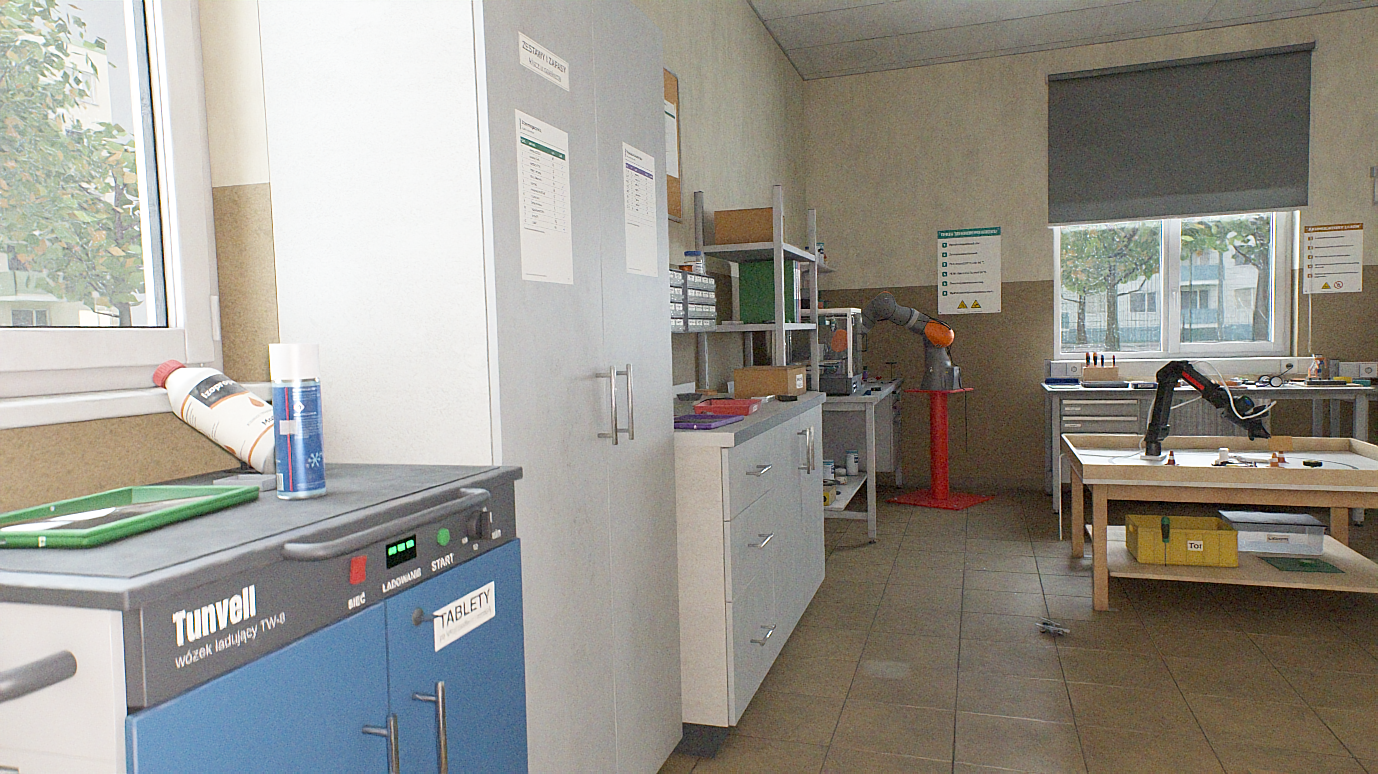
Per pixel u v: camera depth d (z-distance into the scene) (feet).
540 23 5.469
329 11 5.131
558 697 5.609
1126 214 19.662
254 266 5.407
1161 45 19.326
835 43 18.976
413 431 5.133
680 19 12.731
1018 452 20.694
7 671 2.413
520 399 5.174
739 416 8.709
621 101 6.695
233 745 2.818
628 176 6.807
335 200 5.200
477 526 4.078
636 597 6.885
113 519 3.163
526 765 4.591
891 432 19.809
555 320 5.611
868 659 10.376
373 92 5.075
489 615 4.251
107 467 4.353
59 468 4.136
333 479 4.232
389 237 5.103
